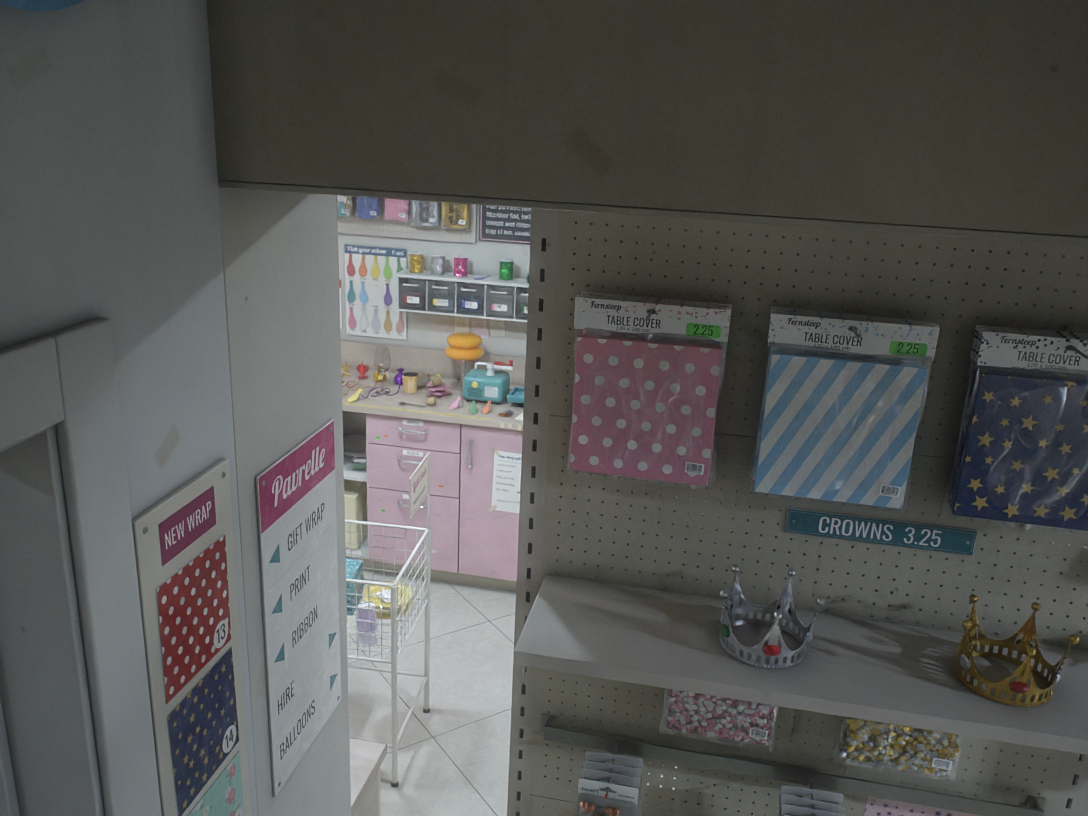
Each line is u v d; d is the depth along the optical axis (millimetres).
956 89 788
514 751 1834
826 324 1392
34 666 820
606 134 857
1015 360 1353
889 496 1446
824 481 1460
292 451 1179
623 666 1431
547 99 859
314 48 889
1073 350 1332
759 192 845
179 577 940
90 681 823
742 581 1625
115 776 861
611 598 1625
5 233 678
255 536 1113
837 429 1432
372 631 3149
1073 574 1503
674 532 1624
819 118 816
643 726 1755
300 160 925
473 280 4492
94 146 762
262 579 1136
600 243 1499
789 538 1584
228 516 1027
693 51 821
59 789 860
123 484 827
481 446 4279
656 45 826
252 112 921
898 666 1463
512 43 850
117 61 779
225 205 969
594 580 1684
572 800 1840
